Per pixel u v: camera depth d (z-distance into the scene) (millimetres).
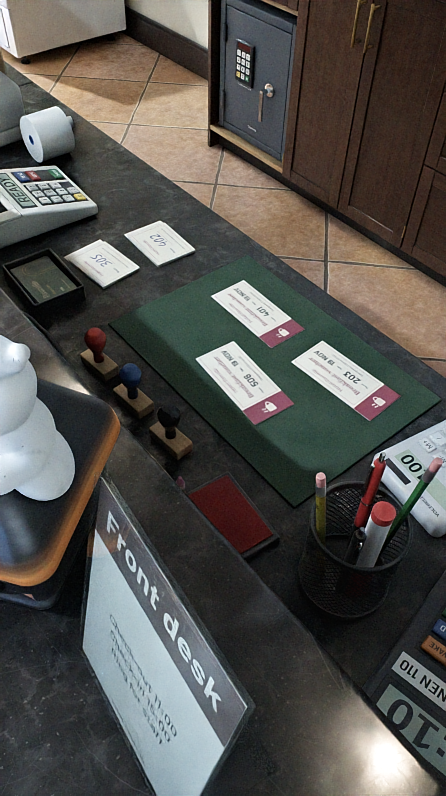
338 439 696
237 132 2685
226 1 2388
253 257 909
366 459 683
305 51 2147
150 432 687
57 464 293
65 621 360
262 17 2282
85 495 327
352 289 2213
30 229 911
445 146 1901
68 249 913
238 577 379
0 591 329
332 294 2194
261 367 765
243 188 2620
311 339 798
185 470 670
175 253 905
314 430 704
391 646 511
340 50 2034
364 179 2206
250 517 621
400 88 1929
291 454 682
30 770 312
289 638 356
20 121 1044
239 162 2754
